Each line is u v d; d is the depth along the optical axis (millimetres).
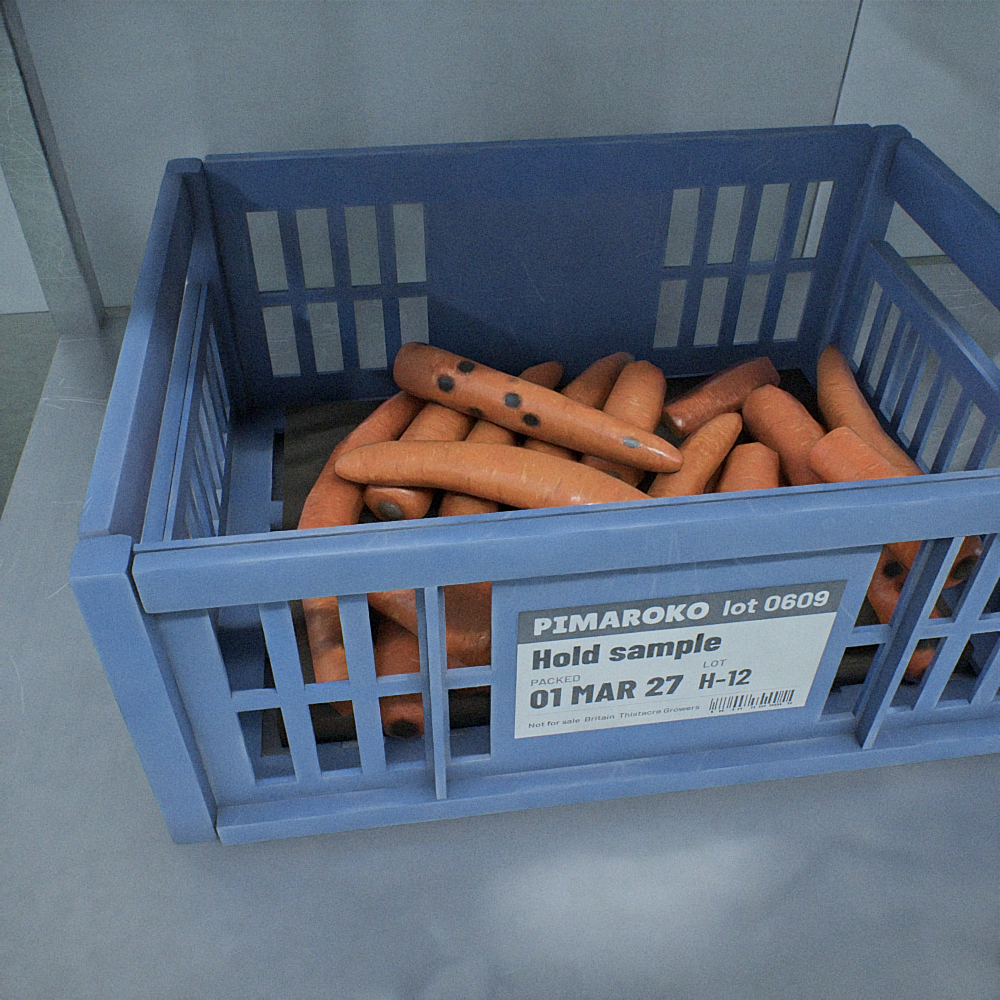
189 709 363
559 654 370
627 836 425
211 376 543
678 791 441
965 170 793
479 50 681
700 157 548
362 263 774
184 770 372
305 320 582
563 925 396
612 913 400
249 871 412
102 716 467
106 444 346
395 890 406
